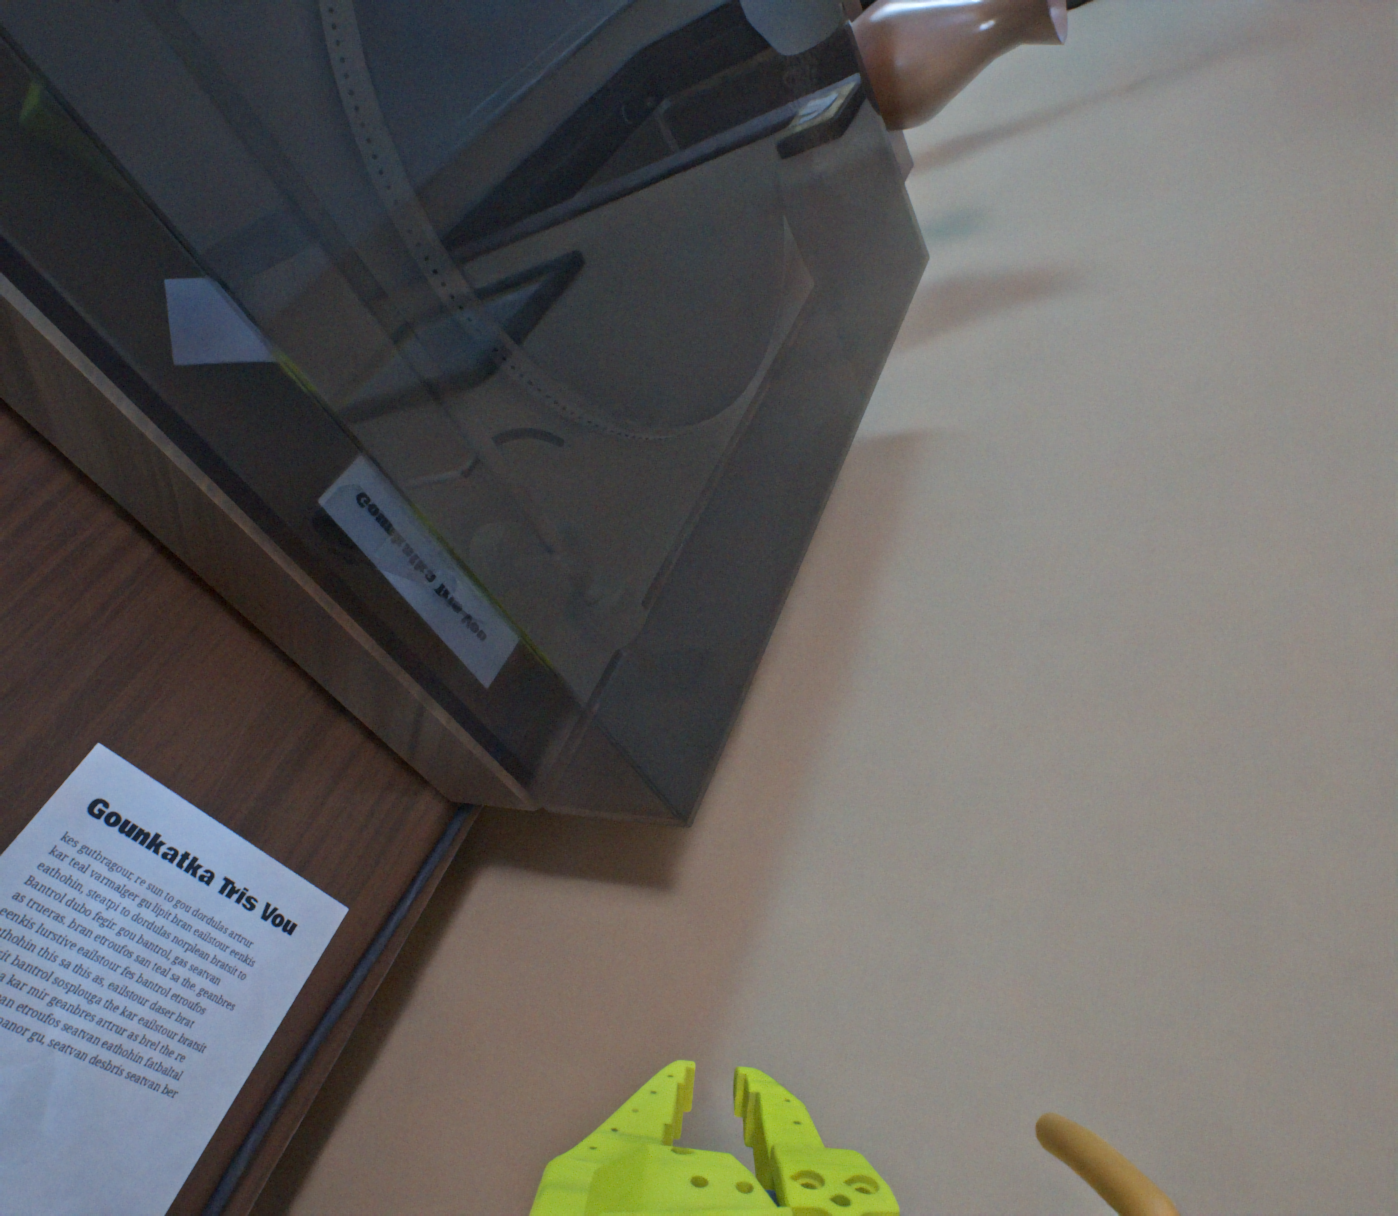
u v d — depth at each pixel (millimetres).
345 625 315
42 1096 294
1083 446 523
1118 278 627
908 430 619
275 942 360
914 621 489
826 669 496
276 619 332
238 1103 345
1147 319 578
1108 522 473
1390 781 322
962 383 628
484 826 541
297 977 366
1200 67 797
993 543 502
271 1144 354
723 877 431
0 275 236
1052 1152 88
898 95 646
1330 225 557
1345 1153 260
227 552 305
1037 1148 296
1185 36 858
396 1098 432
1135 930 328
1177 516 453
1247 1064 285
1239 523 432
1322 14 757
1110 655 415
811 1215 156
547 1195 165
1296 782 337
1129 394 536
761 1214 135
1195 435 487
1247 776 347
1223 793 347
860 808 422
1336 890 307
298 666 374
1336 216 560
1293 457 445
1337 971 291
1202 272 585
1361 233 538
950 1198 298
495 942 472
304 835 372
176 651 335
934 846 390
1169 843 344
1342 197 570
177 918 330
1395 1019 275
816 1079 345
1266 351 506
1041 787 385
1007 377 607
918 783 416
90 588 313
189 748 337
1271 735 354
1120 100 828
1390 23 693
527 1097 399
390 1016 471
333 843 383
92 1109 305
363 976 384
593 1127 374
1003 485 532
